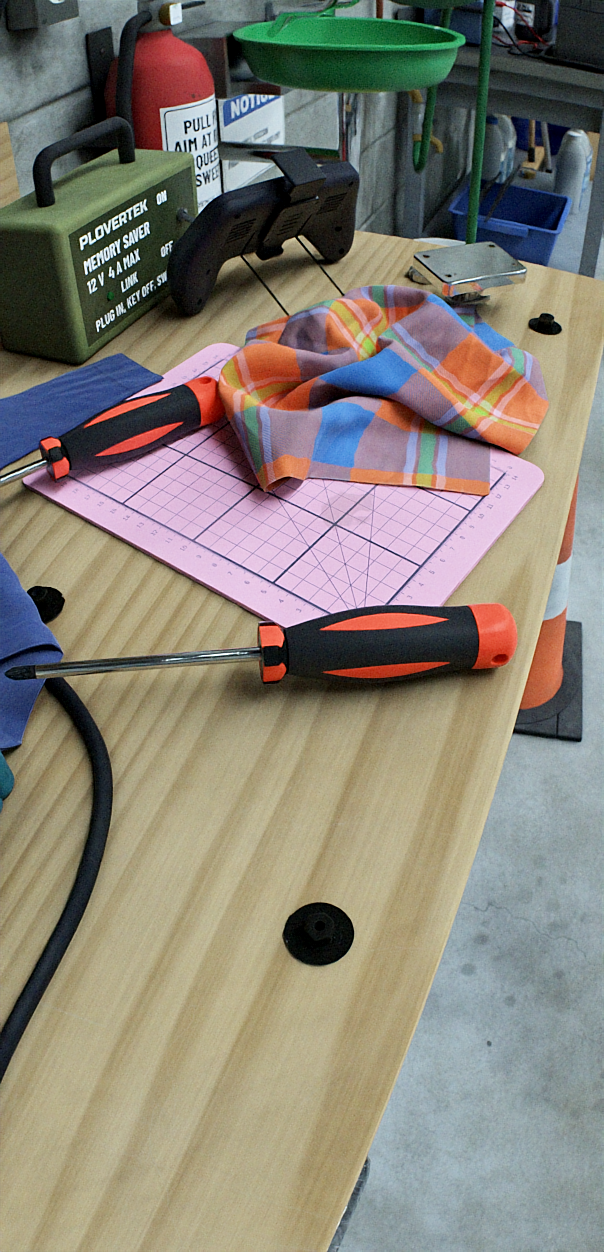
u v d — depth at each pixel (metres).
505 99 1.723
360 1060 0.263
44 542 0.421
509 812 1.320
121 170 0.508
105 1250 0.220
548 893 1.229
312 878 0.306
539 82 1.617
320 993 0.279
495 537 0.412
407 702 0.355
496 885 1.242
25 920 0.295
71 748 0.343
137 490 0.439
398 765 0.336
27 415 0.490
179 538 0.415
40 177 0.452
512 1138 0.997
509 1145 0.991
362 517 0.422
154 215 0.523
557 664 1.404
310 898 0.301
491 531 0.415
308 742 0.344
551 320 0.545
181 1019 0.273
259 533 0.416
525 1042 1.085
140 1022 0.272
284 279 0.600
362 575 0.397
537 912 1.211
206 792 0.330
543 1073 1.054
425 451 0.454
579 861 1.260
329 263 0.618
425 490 0.435
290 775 0.334
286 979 0.282
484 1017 1.112
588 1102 1.021
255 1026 0.271
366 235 0.656
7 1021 0.265
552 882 1.240
